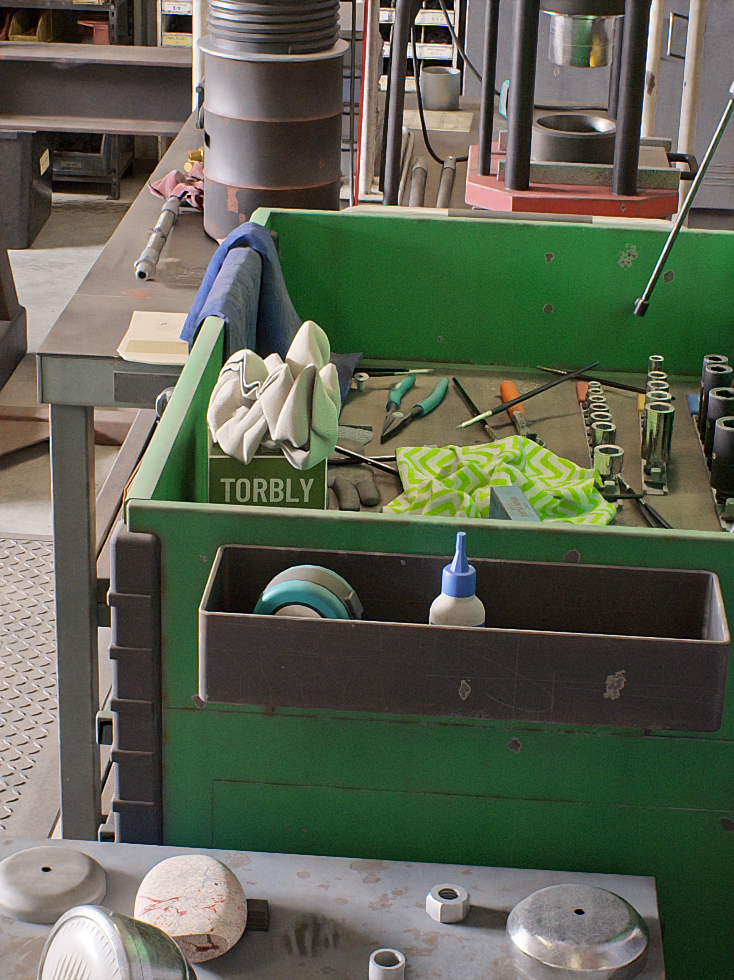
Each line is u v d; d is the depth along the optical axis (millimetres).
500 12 6440
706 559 1579
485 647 1483
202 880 1550
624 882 1633
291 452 1707
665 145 2906
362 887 1616
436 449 2104
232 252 2204
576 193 2723
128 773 1670
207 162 3157
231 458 1753
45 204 6490
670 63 6464
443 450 2105
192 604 1621
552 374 2403
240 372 1736
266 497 1769
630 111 2675
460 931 1566
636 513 2041
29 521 4445
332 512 1593
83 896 1569
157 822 1687
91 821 2974
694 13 2994
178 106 4640
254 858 1648
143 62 4535
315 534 1592
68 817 2974
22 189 6187
